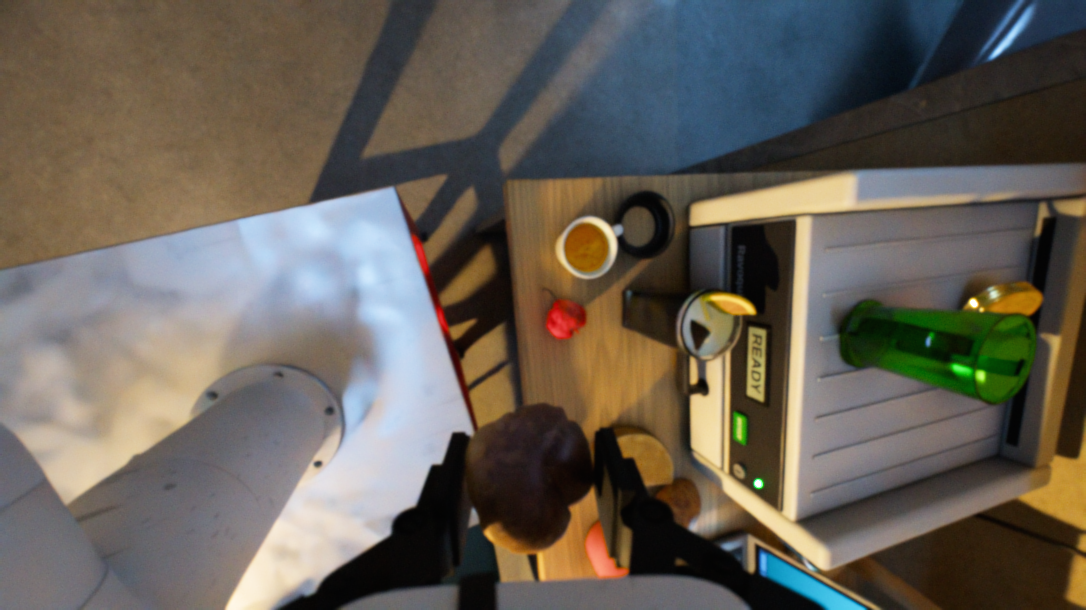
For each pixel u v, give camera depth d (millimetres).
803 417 374
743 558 615
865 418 400
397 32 1007
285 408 333
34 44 824
